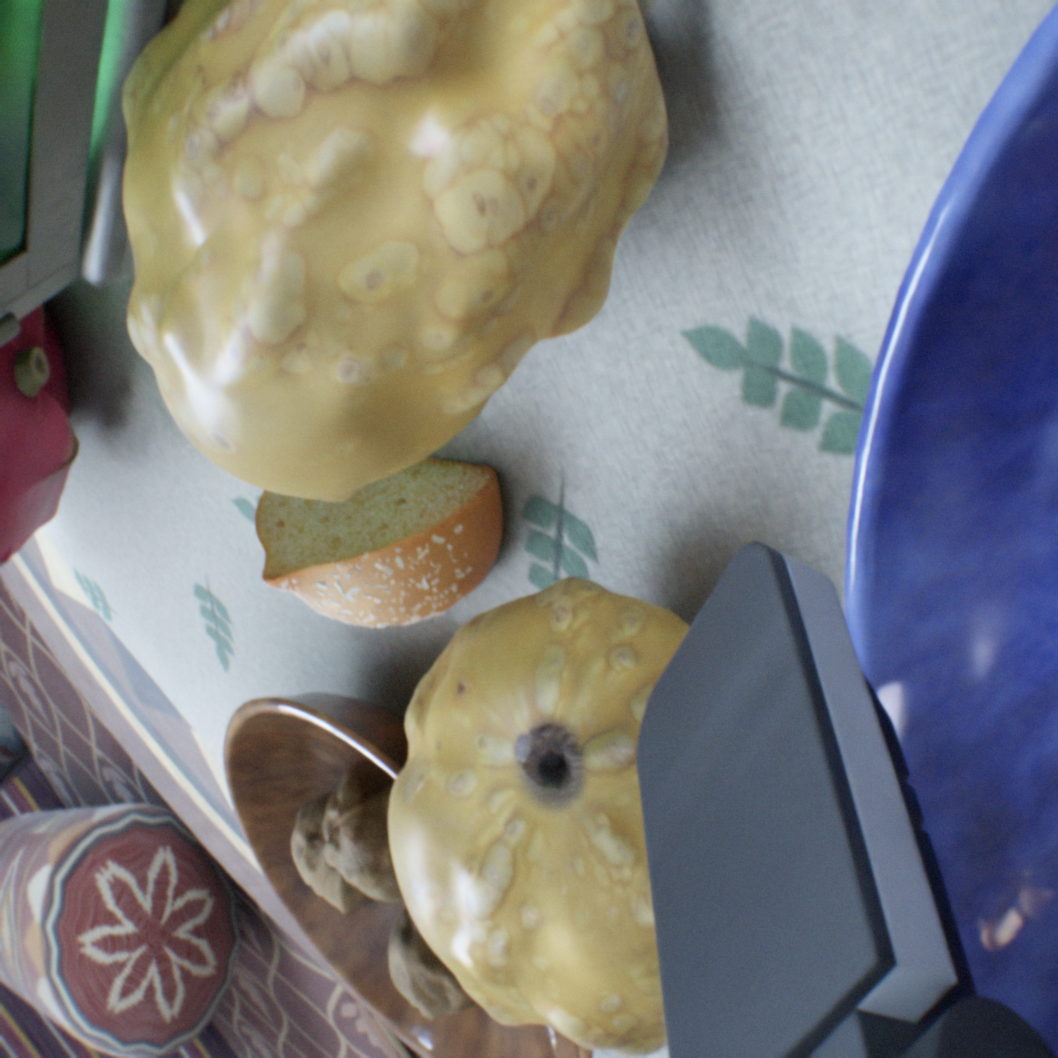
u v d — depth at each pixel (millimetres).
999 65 111
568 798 146
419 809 153
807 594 82
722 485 169
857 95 124
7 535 260
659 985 151
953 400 102
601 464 183
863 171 129
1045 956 131
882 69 121
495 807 148
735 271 148
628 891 144
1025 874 130
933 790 126
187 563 306
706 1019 71
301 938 422
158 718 396
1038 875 130
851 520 110
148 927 736
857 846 63
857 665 78
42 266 201
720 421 163
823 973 61
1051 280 94
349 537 196
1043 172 84
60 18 157
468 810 150
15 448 248
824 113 128
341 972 304
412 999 258
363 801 236
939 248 89
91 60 171
